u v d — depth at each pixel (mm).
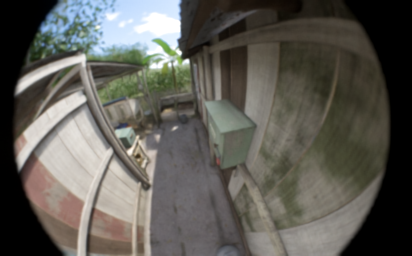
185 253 804
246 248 634
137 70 2593
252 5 118
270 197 472
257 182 638
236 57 643
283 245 212
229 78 857
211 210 1480
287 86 316
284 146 385
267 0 98
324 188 149
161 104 4404
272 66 362
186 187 1913
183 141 3118
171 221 1309
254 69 498
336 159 128
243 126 594
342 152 109
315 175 204
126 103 3202
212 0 153
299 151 297
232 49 657
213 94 1505
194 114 4223
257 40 335
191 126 3746
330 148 156
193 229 1193
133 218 1013
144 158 2325
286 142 371
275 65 343
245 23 399
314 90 200
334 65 97
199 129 3556
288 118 347
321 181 171
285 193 352
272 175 474
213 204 1575
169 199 1687
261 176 588
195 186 1924
